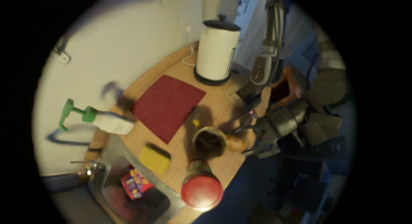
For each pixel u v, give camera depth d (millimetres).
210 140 249
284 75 782
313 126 70
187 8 147
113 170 236
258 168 1004
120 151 242
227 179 221
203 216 823
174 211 188
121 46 133
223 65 217
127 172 338
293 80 600
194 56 371
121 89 238
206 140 249
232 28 105
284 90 949
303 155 663
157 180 218
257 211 723
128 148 247
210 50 174
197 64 259
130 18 82
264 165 1010
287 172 933
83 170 126
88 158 189
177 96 296
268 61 115
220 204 879
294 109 101
